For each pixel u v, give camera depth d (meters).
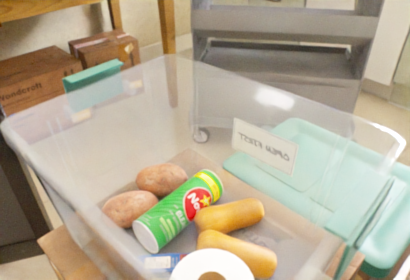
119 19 2.000
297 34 1.184
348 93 1.269
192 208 0.597
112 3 1.925
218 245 0.509
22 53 1.844
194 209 0.600
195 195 0.608
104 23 2.080
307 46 1.536
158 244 0.551
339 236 0.274
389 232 0.711
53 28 1.893
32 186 0.912
